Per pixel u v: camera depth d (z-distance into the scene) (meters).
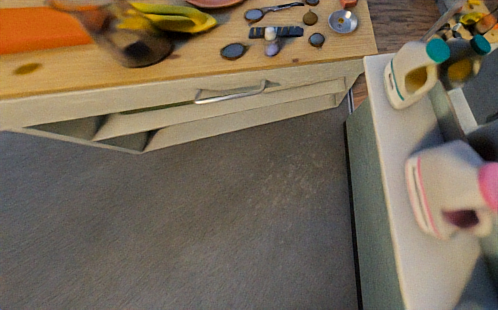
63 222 0.681
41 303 0.591
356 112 0.988
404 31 2.003
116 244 0.695
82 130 0.550
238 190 0.888
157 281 0.684
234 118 0.958
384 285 0.620
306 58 0.570
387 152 0.355
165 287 0.683
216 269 0.744
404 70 0.359
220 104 0.746
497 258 0.298
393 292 0.569
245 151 0.977
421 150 0.346
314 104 1.141
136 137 0.745
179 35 0.476
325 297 0.804
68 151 0.773
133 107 0.470
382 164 0.343
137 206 0.759
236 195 0.877
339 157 1.119
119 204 0.746
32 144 0.750
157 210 0.771
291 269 0.813
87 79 0.370
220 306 0.702
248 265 0.777
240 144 0.985
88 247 0.672
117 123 0.615
